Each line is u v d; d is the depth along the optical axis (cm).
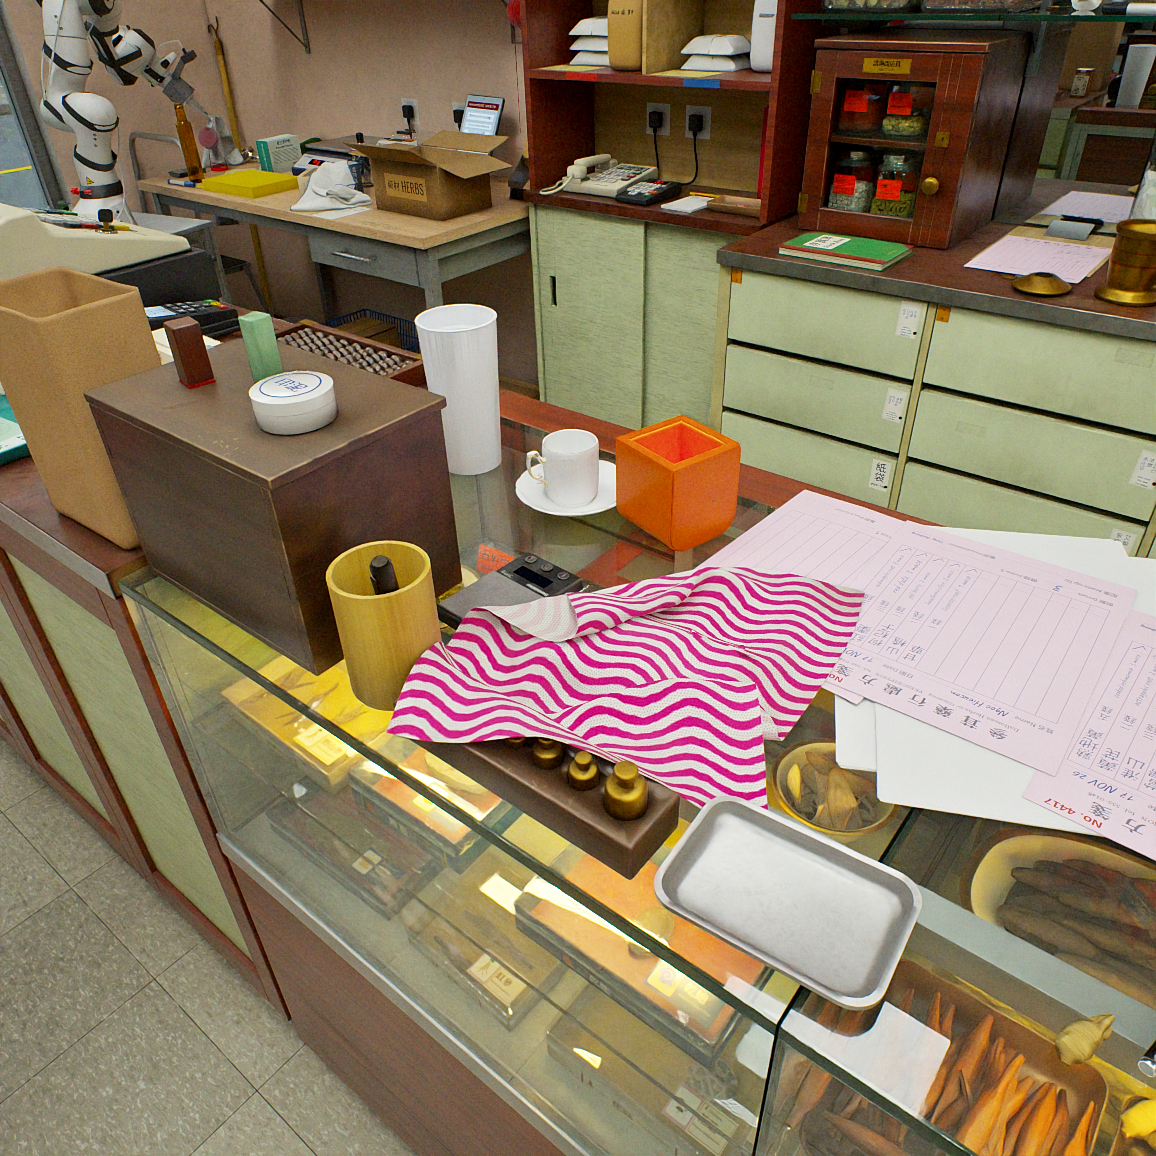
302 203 264.2
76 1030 149.5
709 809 61.2
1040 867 79.4
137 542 93.8
